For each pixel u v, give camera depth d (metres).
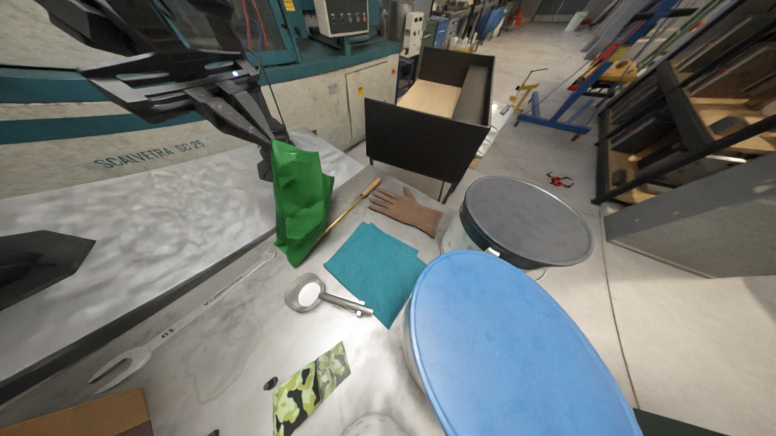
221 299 0.377
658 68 2.693
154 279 0.459
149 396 0.309
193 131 1.013
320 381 0.299
